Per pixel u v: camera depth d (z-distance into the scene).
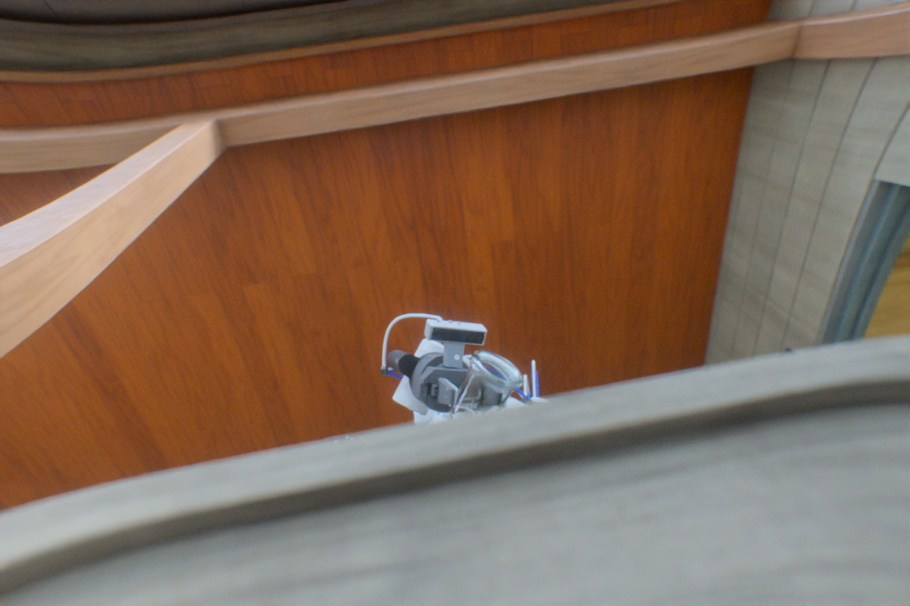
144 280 2.299
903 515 0.239
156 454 2.787
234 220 2.224
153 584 0.247
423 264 2.456
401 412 2.893
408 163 2.209
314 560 0.245
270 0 1.884
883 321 3.059
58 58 1.932
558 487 0.264
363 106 1.770
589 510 0.250
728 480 0.256
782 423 0.283
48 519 0.268
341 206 2.260
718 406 0.277
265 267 2.350
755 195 2.348
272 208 2.222
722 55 1.861
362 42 1.925
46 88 1.907
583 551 0.233
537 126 2.211
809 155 2.018
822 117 1.942
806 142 2.023
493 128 2.188
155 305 2.365
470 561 0.235
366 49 1.974
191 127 1.610
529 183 2.332
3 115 1.938
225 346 2.522
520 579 0.226
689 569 0.221
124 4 1.840
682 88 2.221
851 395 0.285
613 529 0.240
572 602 0.215
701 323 2.884
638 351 2.920
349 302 2.500
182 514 0.259
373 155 2.172
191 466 2.864
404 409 2.885
